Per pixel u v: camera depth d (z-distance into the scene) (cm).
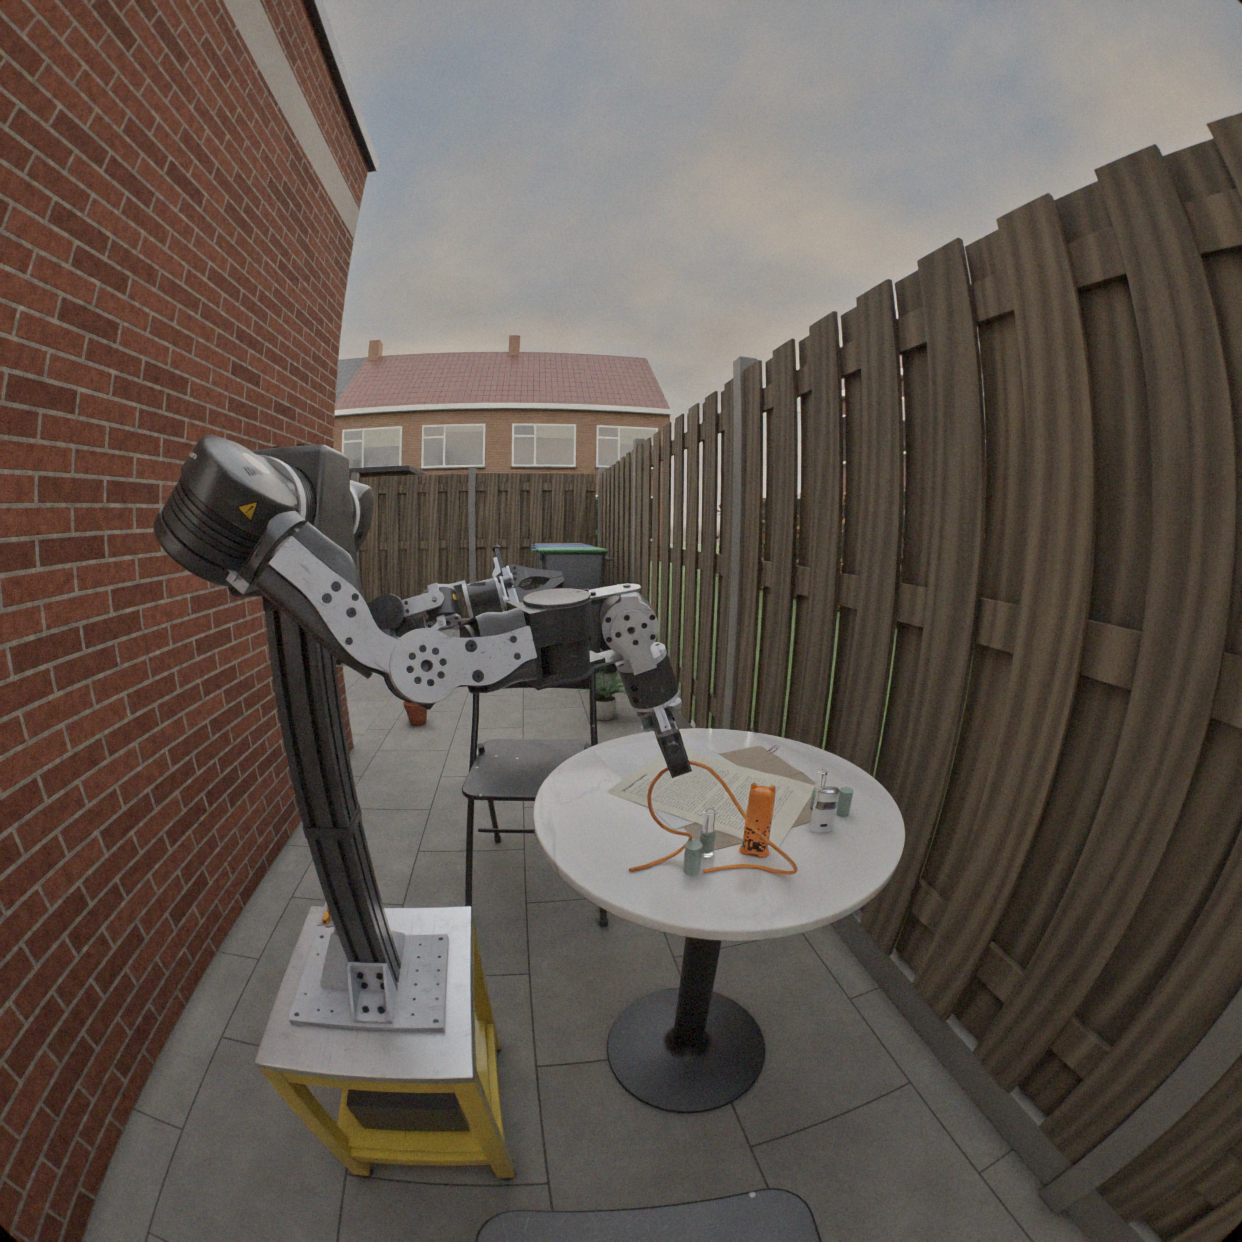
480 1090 47.2
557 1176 54.6
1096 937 45.3
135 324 70.1
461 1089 45.1
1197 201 20.2
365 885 55.6
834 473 128.3
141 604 87.4
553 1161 58.1
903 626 107.9
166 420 91.2
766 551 179.2
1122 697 51.9
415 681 36.2
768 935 47.0
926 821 92.3
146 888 73.4
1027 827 65.5
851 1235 34.8
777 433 158.7
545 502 563.7
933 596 93.8
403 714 295.9
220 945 96.0
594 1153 60.5
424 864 154.7
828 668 135.3
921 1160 46.8
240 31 49.7
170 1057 54.5
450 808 193.5
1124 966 39.6
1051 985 50.6
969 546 82.9
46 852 45.8
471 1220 42.3
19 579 47.8
